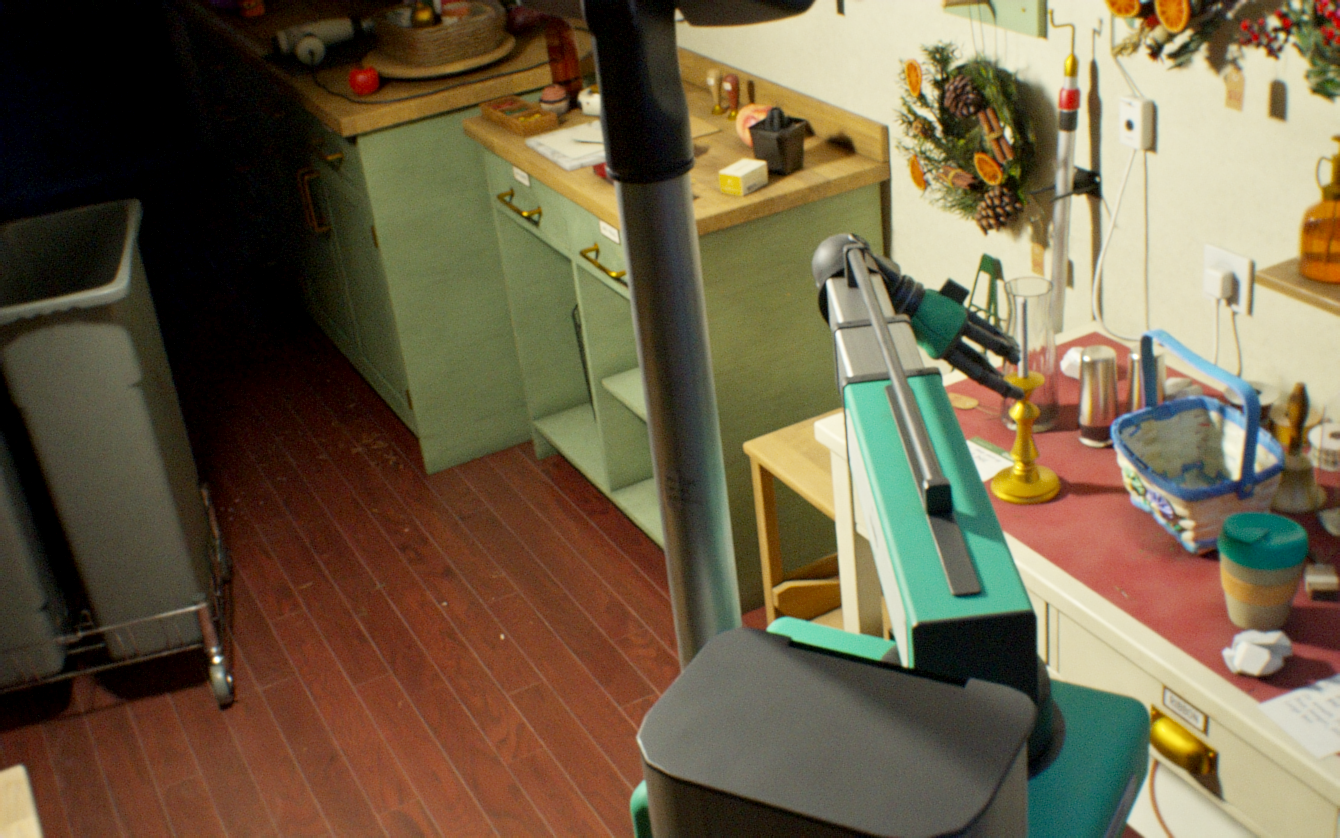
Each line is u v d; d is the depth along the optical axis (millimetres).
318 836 2742
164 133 6777
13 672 3023
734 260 2866
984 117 2451
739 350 2943
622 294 3029
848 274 1749
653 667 3062
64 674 3263
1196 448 2010
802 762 1019
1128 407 2133
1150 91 2267
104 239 3169
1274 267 2007
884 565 1312
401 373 3762
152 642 3070
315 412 4214
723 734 1052
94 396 2818
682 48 3519
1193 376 2300
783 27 3125
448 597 3358
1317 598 1800
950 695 1061
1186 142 2235
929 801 974
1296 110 2039
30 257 3141
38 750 3045
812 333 3008
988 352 2840
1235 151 2156
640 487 3458
